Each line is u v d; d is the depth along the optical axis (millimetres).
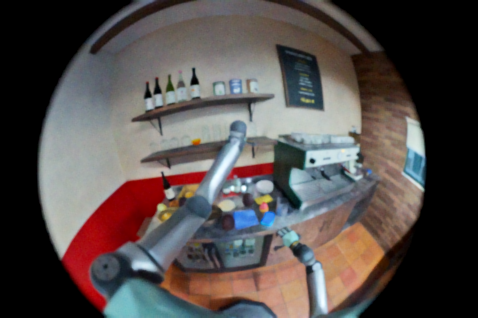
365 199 848
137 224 1108
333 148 610
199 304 648
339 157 631
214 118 947
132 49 498
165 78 753
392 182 505
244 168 1140
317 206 739
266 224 685
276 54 728
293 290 687
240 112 945
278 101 922
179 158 1049
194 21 493
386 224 483
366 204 890
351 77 740
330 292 447
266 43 674
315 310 113
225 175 423
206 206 377
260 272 1011
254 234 647
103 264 67
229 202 955
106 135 752
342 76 761
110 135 815
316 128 1035
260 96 671
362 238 820
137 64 617
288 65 754
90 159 545
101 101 573
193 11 354
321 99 887
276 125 1007
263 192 1003
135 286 50
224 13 456
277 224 681
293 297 604
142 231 993
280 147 895
